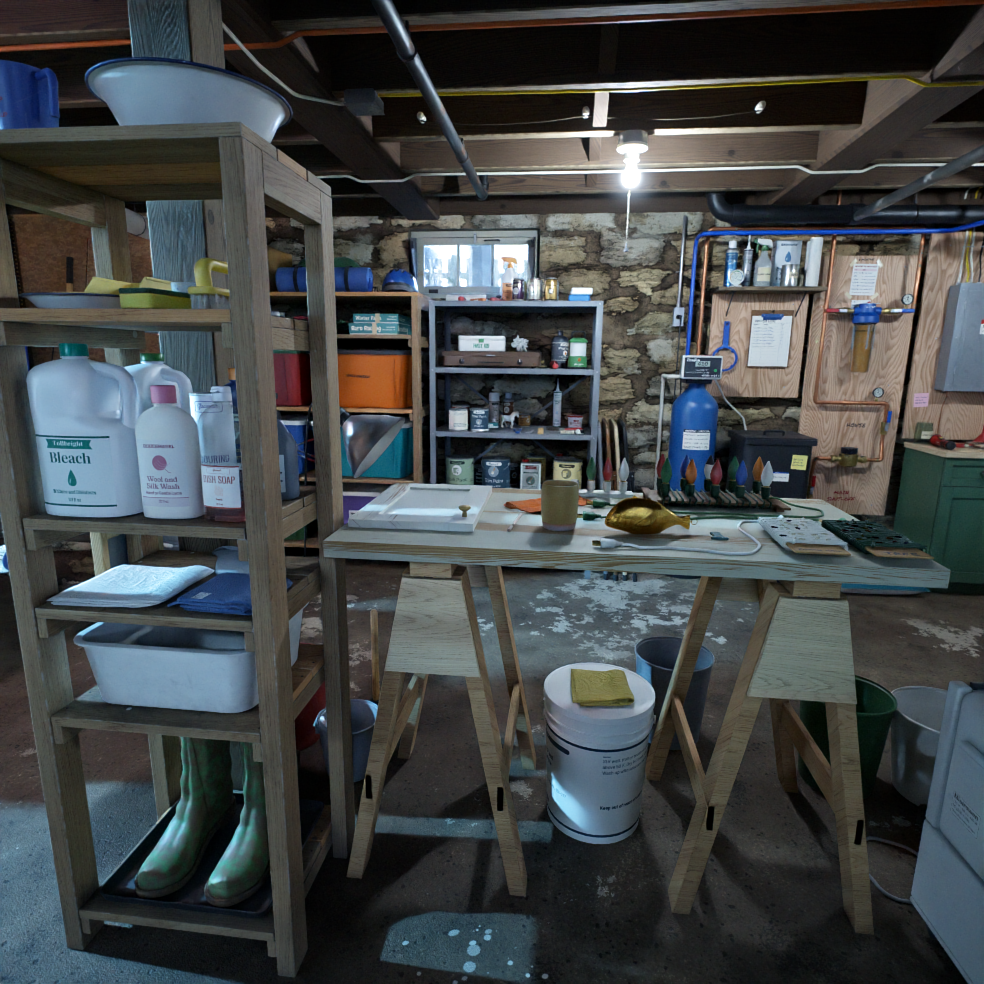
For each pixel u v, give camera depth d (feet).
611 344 12.381
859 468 12.046
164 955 4.253
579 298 10.823
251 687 3.961
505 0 5.018
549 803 5.552
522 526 4.633
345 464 11.870
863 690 6.202
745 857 5.159
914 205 10.301
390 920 4.540
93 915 4.213
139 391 4.105
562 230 12.022
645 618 9.926
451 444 13.174
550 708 5.301
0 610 9.917
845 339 11.611
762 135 8.687
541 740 6.710
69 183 3.925
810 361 11.759
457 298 11.868
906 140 8.497
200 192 4.146
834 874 4.999
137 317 3.325
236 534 3.515
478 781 6.046
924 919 4.383
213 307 3.378
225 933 4.110
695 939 4.421
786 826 5.510
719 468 5.215
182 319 3.298
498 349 11.441
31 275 12.760
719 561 3.929
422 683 6.170
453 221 12.220
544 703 5.483
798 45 6.035
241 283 3.216
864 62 6.000
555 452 12.957
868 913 4.442
